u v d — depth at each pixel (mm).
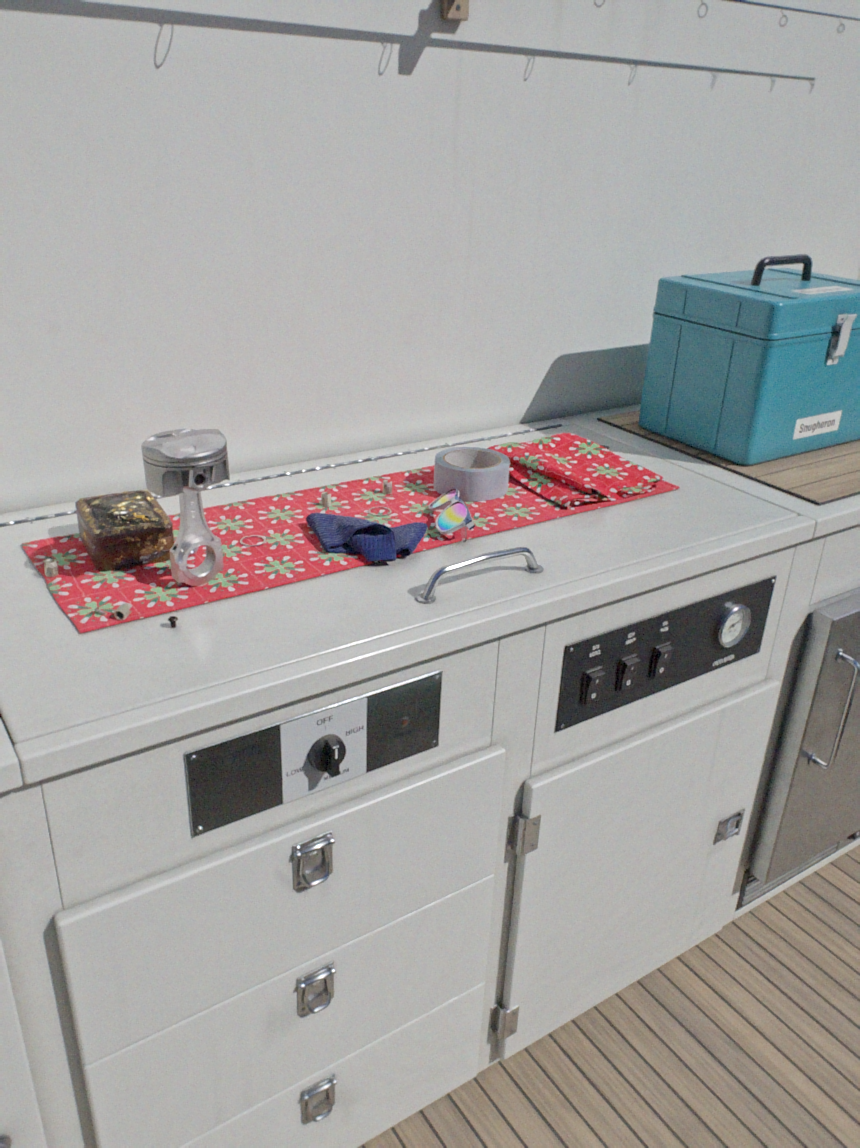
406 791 1079
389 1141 1434
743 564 1312
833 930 1843
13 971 898
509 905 1319
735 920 1855
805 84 1785
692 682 1357
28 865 862
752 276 1547
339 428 1511
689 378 1575
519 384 1682
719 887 1618
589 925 1425
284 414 1447
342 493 1365
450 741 1117
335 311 1427
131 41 1138
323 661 957
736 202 1805
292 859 1020
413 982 1231
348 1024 1189
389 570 1151
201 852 970
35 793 837
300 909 1058
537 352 1676
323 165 1329
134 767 884
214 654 962
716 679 1389
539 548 1225
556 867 1313
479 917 1257
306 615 1042
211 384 1363
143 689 900
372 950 1158
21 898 871
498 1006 1398
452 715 1101
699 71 1633
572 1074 1545
